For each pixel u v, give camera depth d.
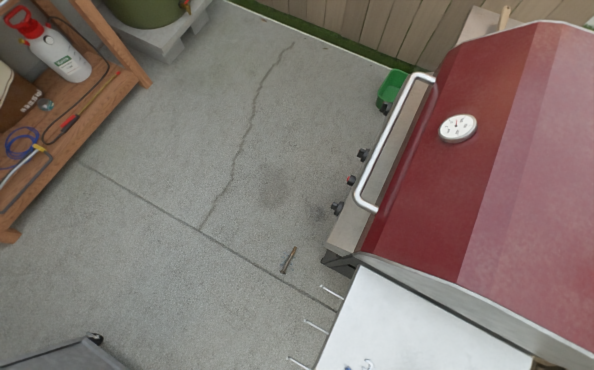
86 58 1.689
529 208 0.415
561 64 0.507
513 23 0.842
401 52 1.795
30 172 1.436
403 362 0.540
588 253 0.393
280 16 1.998
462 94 0.578
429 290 0.502
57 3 1.600
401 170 0.577
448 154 0.517
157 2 1.519
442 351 0.547
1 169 1.441
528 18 1.296
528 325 0.365
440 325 0.563
